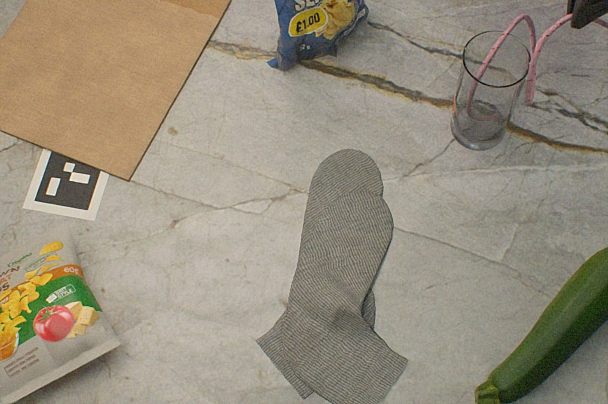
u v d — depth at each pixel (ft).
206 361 2.703
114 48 3.166
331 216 2.871
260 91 3.094
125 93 3.085
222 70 3.133
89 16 3.226
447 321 2.737
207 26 3.193
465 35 3.170
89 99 3.082
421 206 2.899
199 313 2.767
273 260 2.834
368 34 3.181
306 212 2.890
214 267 2.829
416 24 3.194
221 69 3.135
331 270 2.791
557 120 3.018
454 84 3.086
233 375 2.684
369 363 2.677
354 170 2.947
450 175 2.942
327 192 2.917
